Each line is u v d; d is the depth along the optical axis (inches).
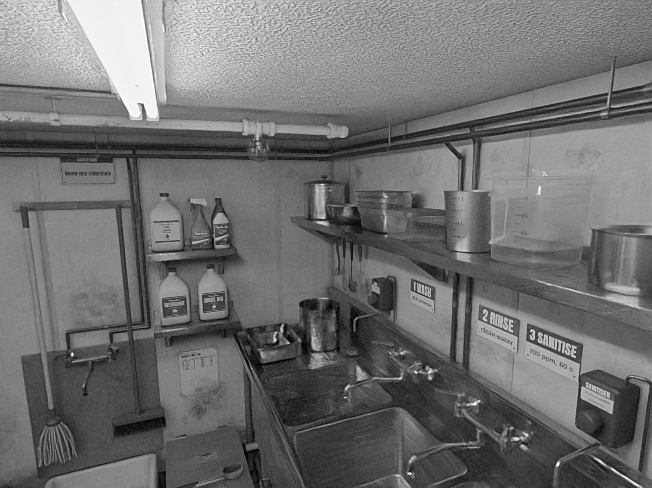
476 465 51.48
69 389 82.67
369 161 80.10
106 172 79.28
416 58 32.22
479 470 50.59
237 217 90.79
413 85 41.26
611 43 29.11
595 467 38.28
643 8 23.20
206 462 83.17
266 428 65.97
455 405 52.57
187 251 78.80
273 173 92.44
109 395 85.85
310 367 79.19
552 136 42.22
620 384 35.91
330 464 61.75
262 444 70.41
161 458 92.51
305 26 25.39
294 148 93.46
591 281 30.04
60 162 76.09
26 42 27.77
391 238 55.89
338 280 99.43
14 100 46.71
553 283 30.71
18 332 77.84
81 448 85.31
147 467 89.96
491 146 50.14
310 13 23.45
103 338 83.86
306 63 33.29
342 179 92.89
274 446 61.08
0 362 77.45
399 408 64.83
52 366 80.82
